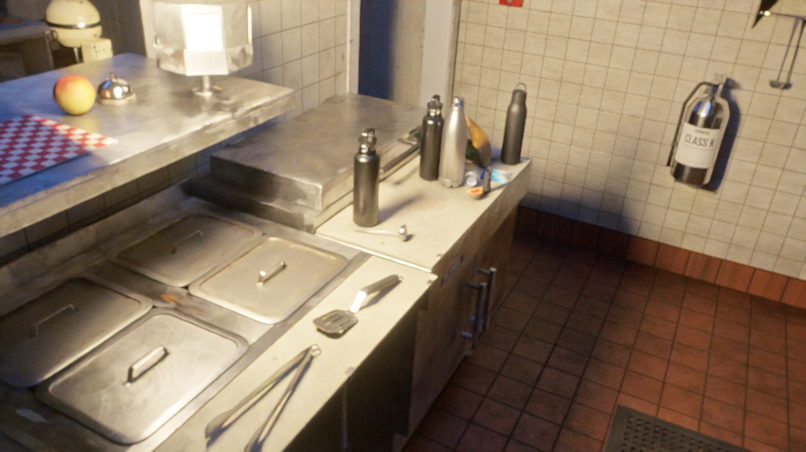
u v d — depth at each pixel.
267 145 1.979
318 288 1.507
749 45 2.837
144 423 1.123
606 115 3.243
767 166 2.998
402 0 3.499
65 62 4.469
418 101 3.587
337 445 1.941
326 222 1.802
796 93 2.828
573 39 3.169
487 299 2.167
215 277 1.531
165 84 1.603
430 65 3.467
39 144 1.221
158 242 1.656
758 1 2.756
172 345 1.308
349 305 1.463
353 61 2.526
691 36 2.927
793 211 3.024
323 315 1.407
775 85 2.766
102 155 1.202
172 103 1.481
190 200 1.872
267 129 2.099
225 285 1.504
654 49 3.019
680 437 2.366
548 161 3.484
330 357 1.304
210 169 1.963
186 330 1.352
